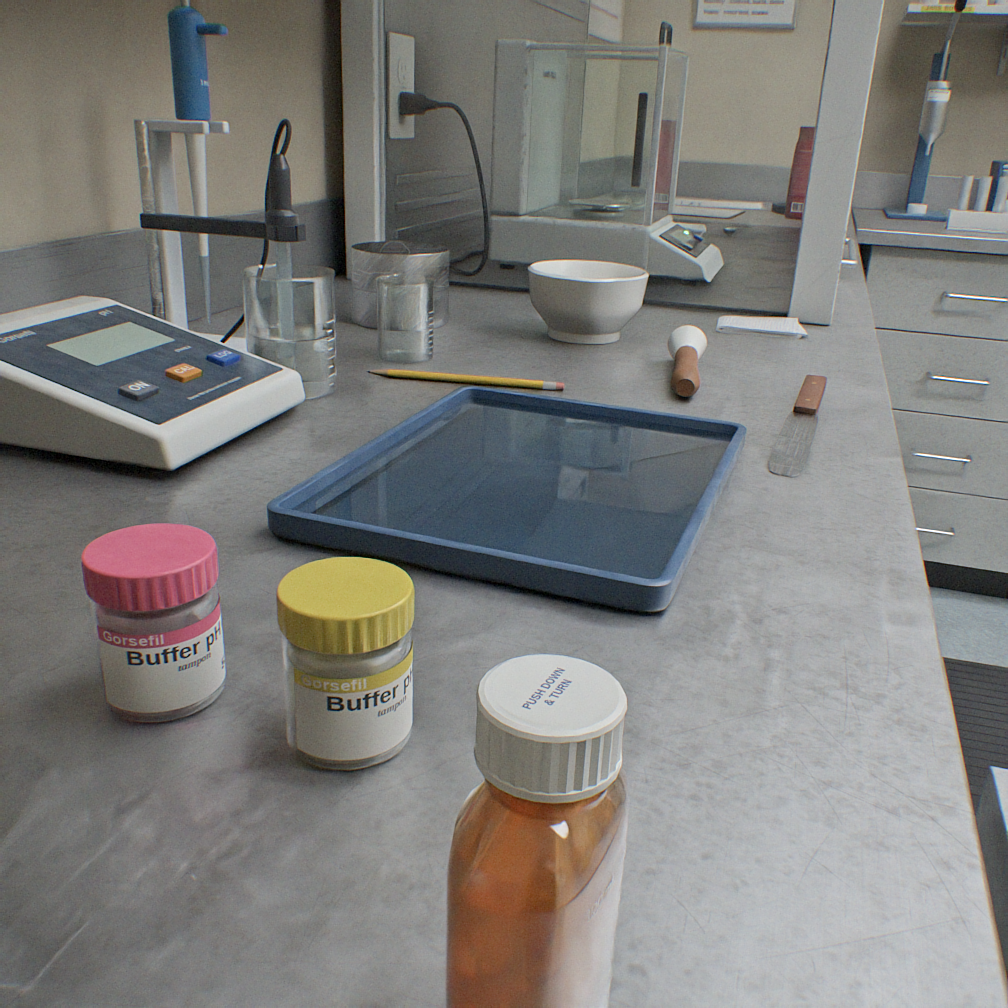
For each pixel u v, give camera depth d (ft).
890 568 1.684
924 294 7.309
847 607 1.541
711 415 2.508
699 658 1.378
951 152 8.638
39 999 0.815
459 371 2.821
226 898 0.928
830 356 3.202
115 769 1.099
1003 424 7.461
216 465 2.021
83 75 2.698
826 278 3.613
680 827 1.048
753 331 3.465
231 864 0.970
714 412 2.535
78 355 2.095
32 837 0.993
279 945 0.879
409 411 2.433
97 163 2.803
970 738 6.202
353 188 4.049
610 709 0.636
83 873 0.950
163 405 1.992
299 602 1.058
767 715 1.252
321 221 4.064
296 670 1.075
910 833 1.053
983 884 0.986
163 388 2.065
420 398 2.545
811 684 1.325
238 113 3.431
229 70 3.342
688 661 1.369
